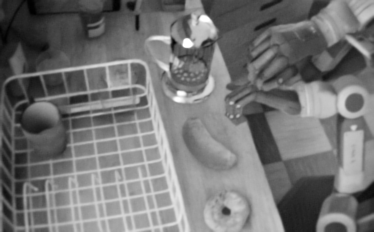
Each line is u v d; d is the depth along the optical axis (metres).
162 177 0.744
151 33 1.015
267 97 0.661
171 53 0.807
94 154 0.765
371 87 2.188
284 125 1.961
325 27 0.598
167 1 1.060
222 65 0.956
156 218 0.685
